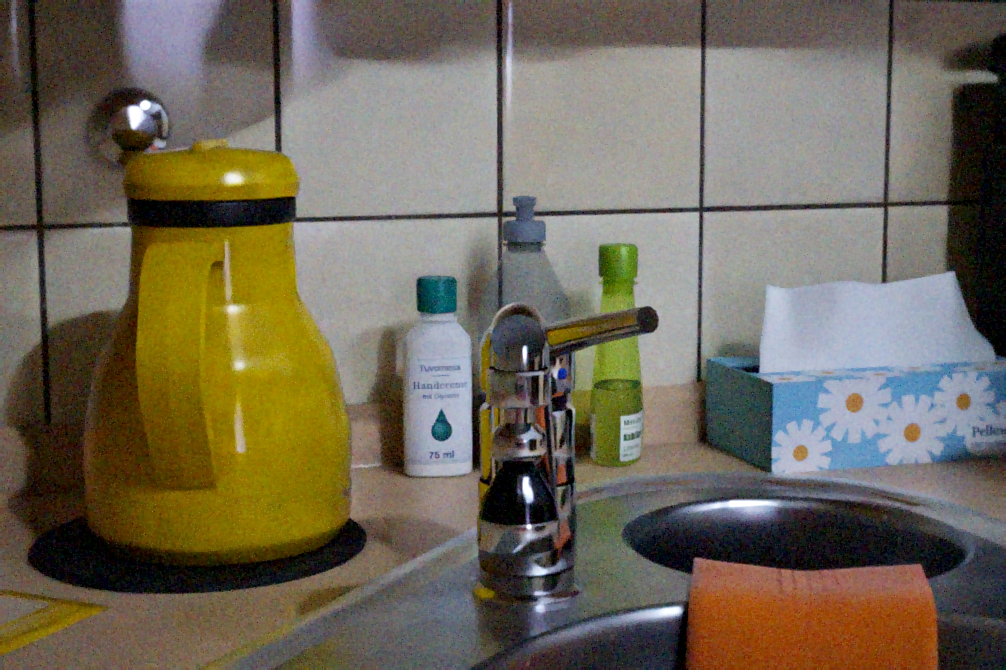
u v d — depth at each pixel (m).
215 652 0.758
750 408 1.144
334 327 1.142
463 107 1.152
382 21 1.125
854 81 1.251
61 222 1.073
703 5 1.204
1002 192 1.219
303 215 1.126
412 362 1.094
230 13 1.091
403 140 1.141
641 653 0.834
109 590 0.853
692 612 0.835
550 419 0.736
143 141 1.071
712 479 1.100
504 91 1.161
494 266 1.175
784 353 1.165
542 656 0.790
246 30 1.096
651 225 1.211
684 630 0.843
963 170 1.293
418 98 1.140
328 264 1.135
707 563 0.883
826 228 1.259
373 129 1.133
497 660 0.764
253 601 0.835
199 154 0.884
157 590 0.846
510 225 1.108
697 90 1.209
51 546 0.924
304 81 1.113
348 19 1.117
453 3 1.139
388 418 1.146
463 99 1.151
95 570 0.877
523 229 1.104
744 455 1.157
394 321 1.156
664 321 1.225
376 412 1.148
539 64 1.166
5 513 1.012
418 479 1.101
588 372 1.210
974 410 1.153
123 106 1.065
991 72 1.235
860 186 1.265
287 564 0.889
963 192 1.296
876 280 1.280
